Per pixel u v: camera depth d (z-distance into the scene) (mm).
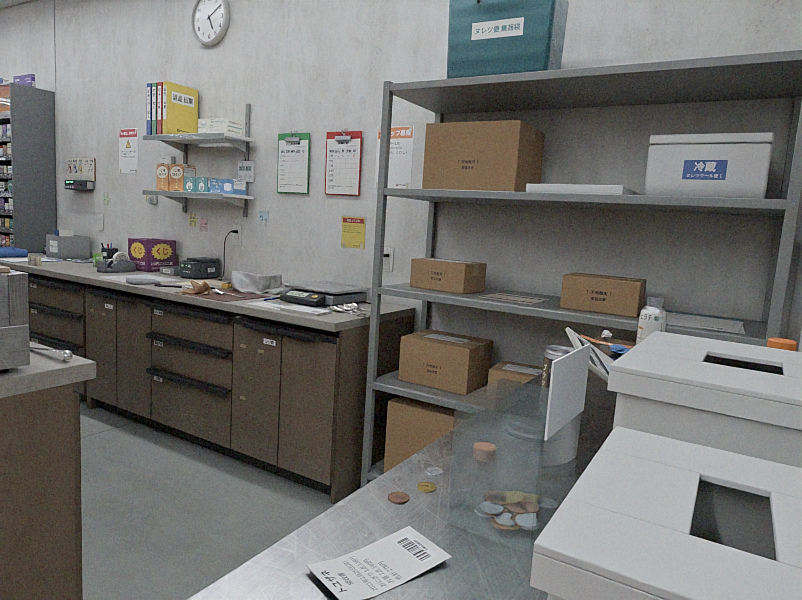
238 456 2703
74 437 1372
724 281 2059
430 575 467
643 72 1724
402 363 2378
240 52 3208
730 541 312
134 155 3781
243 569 459
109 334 3055
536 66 2024
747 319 2031
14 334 1237
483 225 2528
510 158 2042
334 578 450
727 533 313
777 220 1933
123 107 3802
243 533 2094
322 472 2341
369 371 2340
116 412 3202
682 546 215
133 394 2985
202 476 2520
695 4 2036
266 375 2464
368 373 2344
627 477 273
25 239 4166
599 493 254
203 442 2829
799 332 1610
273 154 3141
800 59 1518
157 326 2833
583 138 2275
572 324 2358
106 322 3060
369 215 2842
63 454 1343
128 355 2980
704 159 1739
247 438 2559
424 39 2605
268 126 3144
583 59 2250
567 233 2338
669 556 207
